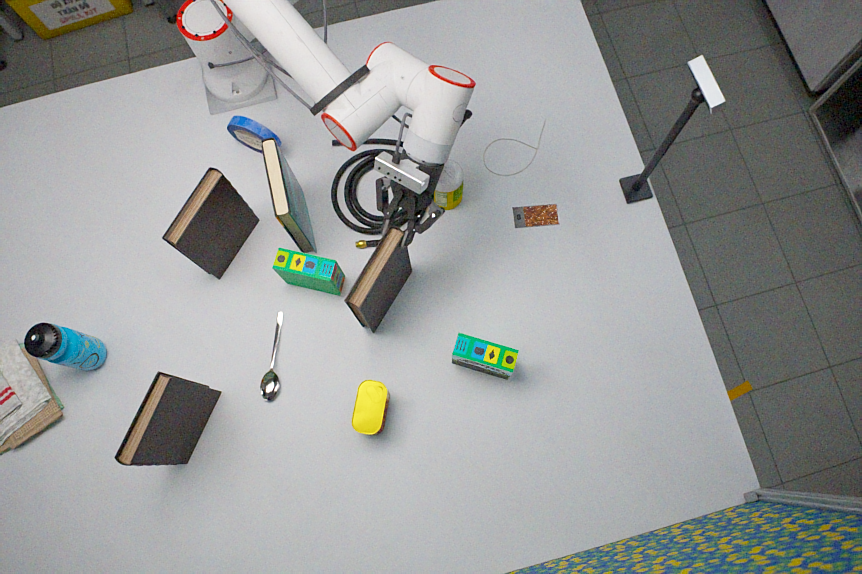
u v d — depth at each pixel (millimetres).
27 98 2324
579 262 1361
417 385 1297
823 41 2062
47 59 2367
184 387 1124
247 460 1261
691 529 1135
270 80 1465
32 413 1254
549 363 1306
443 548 1216
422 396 1291
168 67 1498
